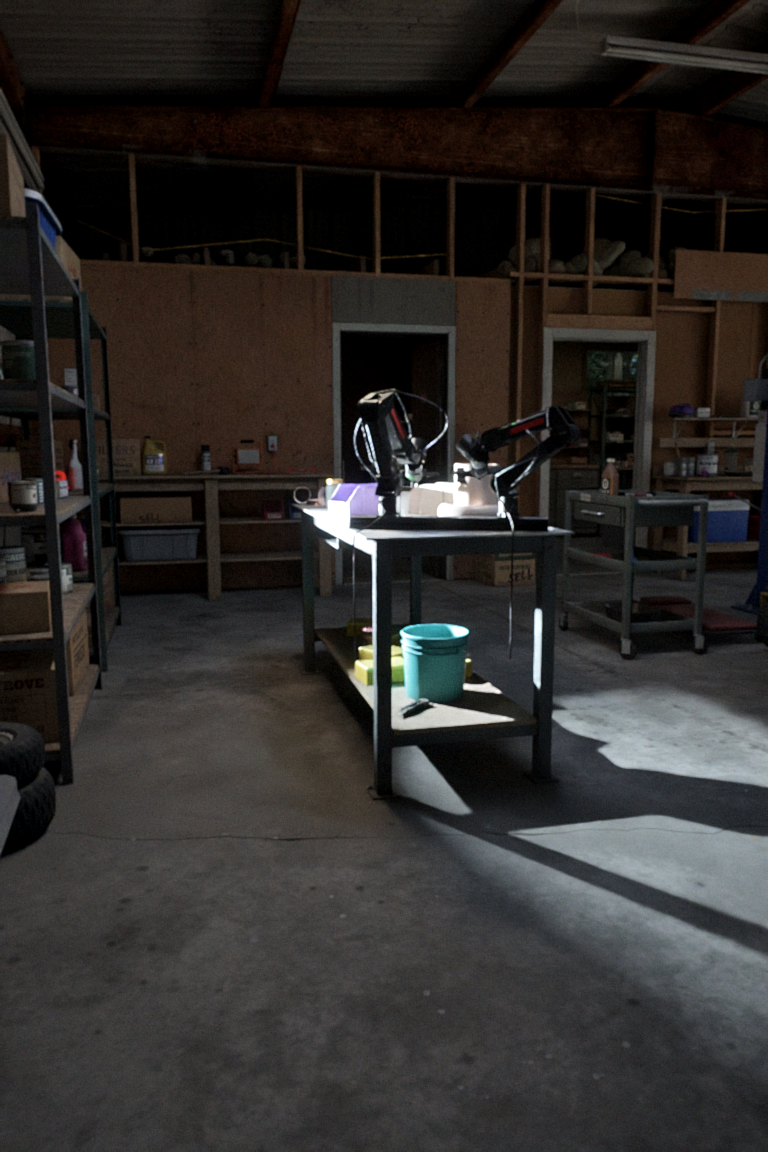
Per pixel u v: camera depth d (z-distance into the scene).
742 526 7.373
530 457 2.683
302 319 6.634
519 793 2.760
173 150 6.396
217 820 2.567
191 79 6.314
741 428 7.570
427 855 2.341
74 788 2.815
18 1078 1.515
